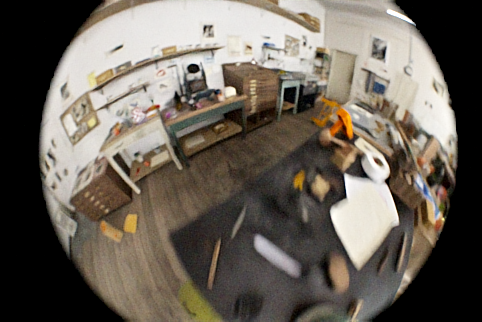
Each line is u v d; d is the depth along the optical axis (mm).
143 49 868
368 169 387
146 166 1385
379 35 1194
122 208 1046
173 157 1472
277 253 238
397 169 320
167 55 1006
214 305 130
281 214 325
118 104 1009
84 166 794
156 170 1618
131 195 1209
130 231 842
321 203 336
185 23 984
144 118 1085
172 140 1913
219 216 326
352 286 113
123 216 965
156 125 1132
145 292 366
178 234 273
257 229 296
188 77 1549
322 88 3094
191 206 1223
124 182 1145
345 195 342
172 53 1030
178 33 1034
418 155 401
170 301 392
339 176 408
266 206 348
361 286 98
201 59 1503
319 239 252
